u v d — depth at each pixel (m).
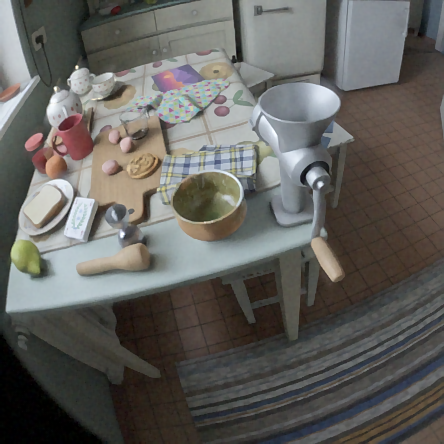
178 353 0.939
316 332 1.042
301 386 0.868
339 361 0.945
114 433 0.548
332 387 0.864
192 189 0.541
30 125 0.813
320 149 0.411
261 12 1.753
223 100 0.872
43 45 0.900
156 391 0.796
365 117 2.199
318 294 1.181
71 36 1.338
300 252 0.597
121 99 0.901
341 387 0.862
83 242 0.474
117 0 1.737
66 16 1.244
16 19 0.683
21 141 0.731
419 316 1.072
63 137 0.607
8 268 0.492
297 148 0.410
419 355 0.938
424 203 1.564
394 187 1.659
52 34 1.056
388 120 2.177
